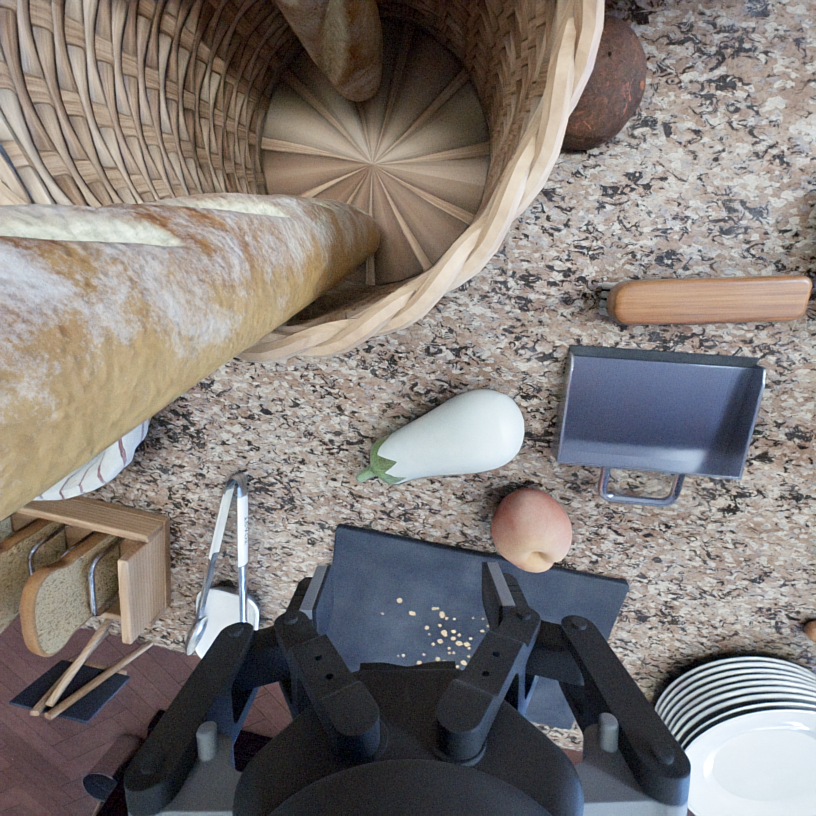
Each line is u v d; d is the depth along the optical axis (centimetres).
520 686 13.6
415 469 40.6
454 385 43.1
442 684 12.7
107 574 52.3
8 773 241.0
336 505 49.3
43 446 7.3
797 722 43.4
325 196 37.8
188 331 10.8
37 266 7.6
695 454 42.3
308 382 44.7
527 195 14.3
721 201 35.3
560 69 12.9
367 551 49.8
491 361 41.9
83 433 8.1
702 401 40.6
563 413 40.4
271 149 37.1
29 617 42.8
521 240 38.0
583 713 13.5
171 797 10.2
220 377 45.7
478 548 49.1
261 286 14.3
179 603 57.3
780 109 33.0
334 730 10.5
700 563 46.6
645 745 10.6
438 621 52.0
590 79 30.1
